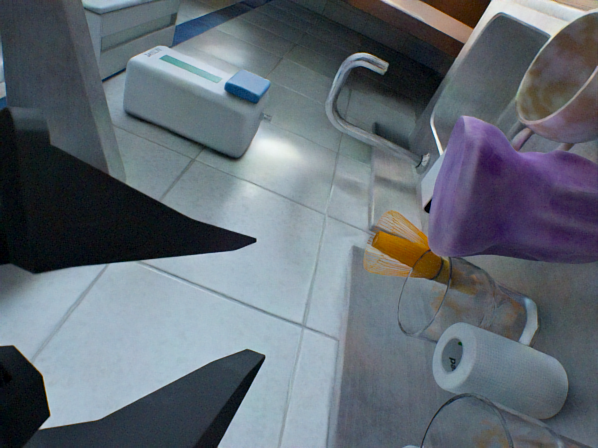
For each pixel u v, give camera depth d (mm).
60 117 339
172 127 531
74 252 65
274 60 960
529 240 214
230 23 1062
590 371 214
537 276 289
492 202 206
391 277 473
